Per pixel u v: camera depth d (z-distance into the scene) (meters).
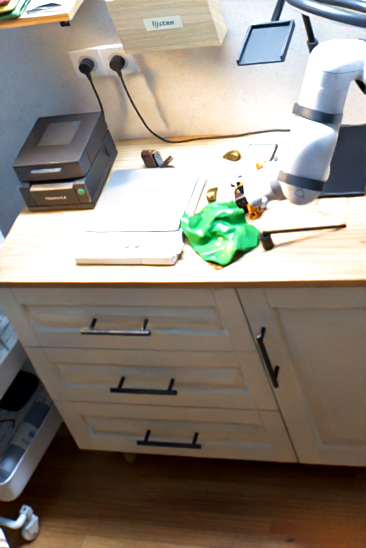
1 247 2.373
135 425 2.478
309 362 2.160
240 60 1.870
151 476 2.654
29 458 2.543
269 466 2.578
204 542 2.442
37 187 2.402
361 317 2.039
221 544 2.424
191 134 2.544
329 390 2.198
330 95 1.747
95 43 2.456
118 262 2.194
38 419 2.650
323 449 2.331
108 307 2.241
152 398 2.388
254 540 2.409
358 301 2.010
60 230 2.365
